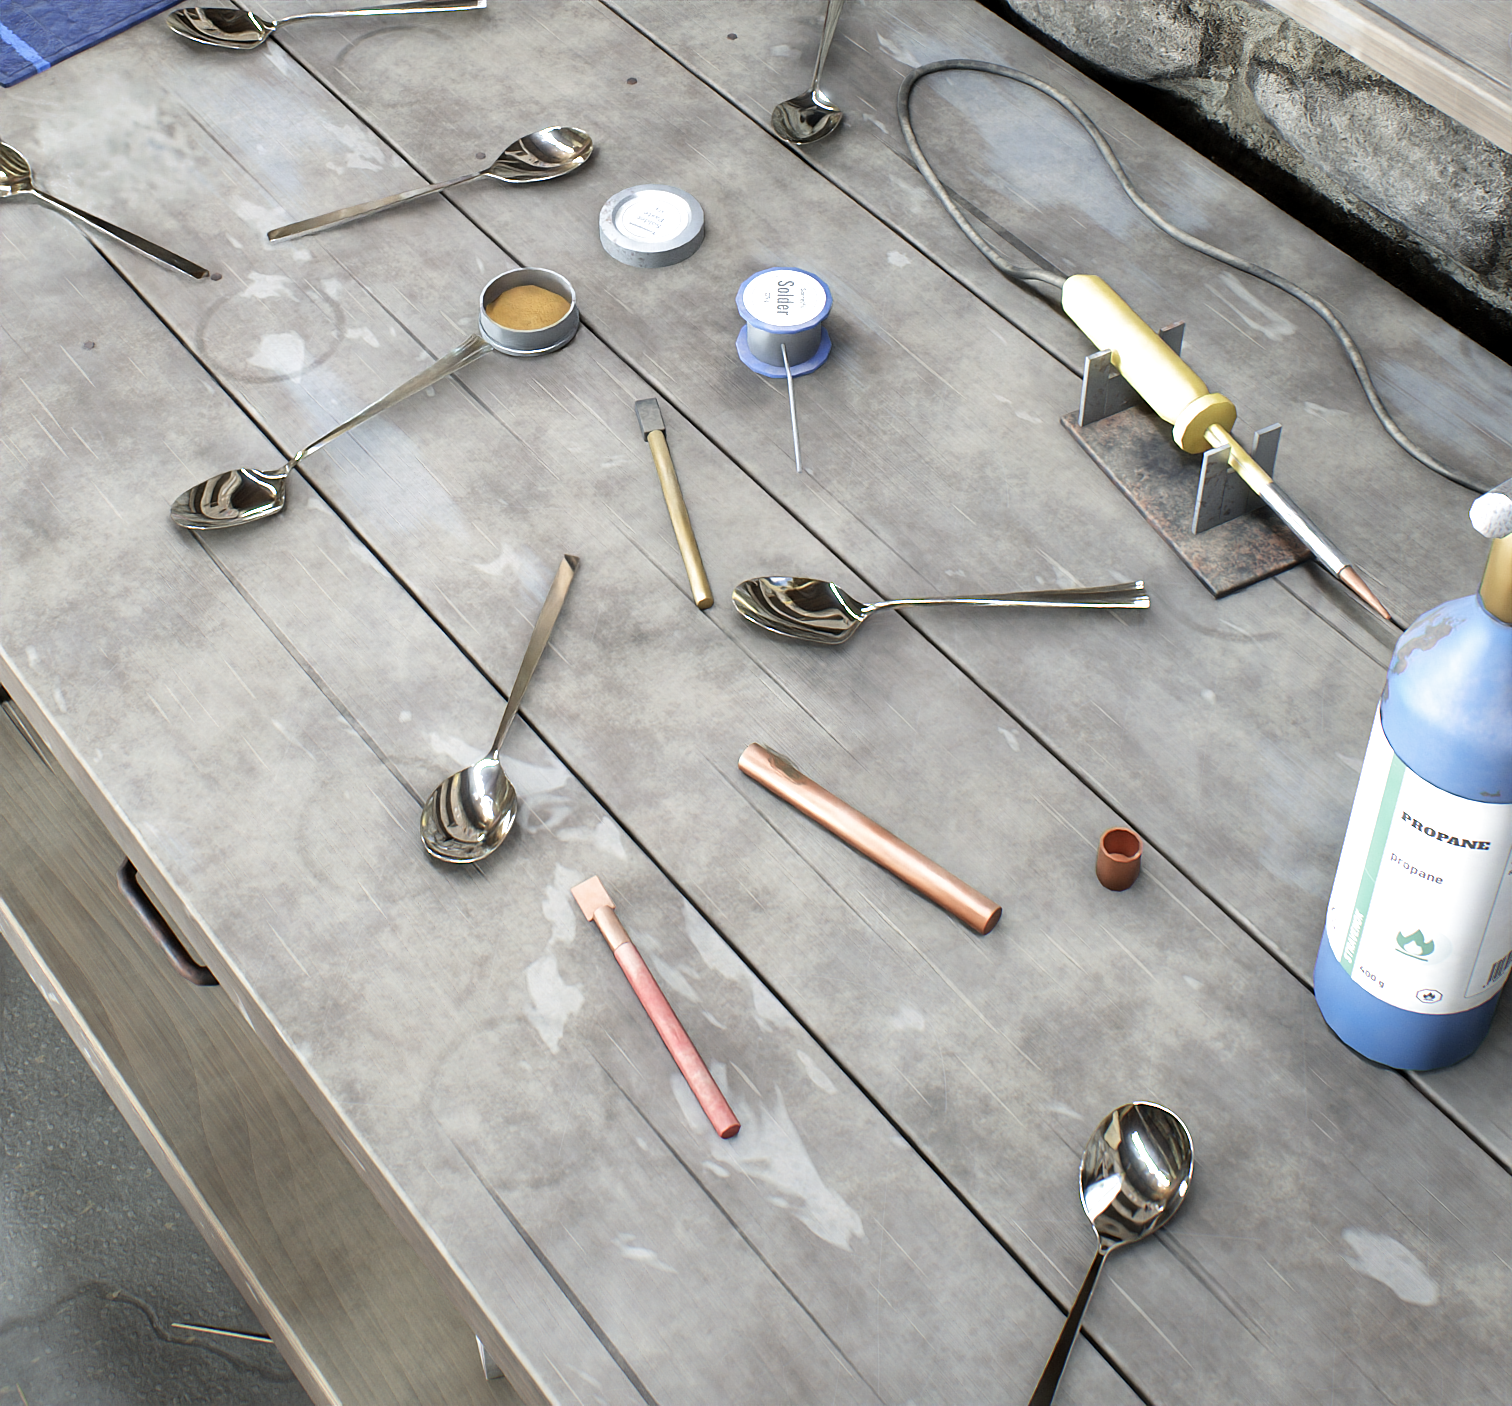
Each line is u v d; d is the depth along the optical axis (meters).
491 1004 1.177
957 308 1.492
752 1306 1.069
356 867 1.234
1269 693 1.283
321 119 1.644
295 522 1.396
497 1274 1.085
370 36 1.704
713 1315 1.067
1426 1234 1.078
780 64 1.662
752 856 1.228
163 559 1.381
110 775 1.280
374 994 1.184
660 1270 1.082
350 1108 1.143
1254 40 1.553
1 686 2.229
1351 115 1.479
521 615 1.342
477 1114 1.138
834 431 1.426
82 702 1.314
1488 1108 1.118
